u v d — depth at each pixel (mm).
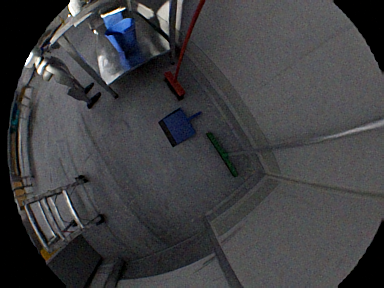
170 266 563
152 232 813
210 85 871
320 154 342
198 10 252
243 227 566
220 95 854
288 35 184
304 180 506
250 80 512
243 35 333
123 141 816
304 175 496
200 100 955
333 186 289
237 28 321
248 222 580
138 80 854
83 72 692
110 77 602
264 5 137
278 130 550
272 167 775
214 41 490
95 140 754
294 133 453
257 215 586
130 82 838
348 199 160
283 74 329
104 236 682
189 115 931
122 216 767
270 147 470
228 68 581
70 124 669
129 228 769
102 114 776
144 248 775
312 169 421
